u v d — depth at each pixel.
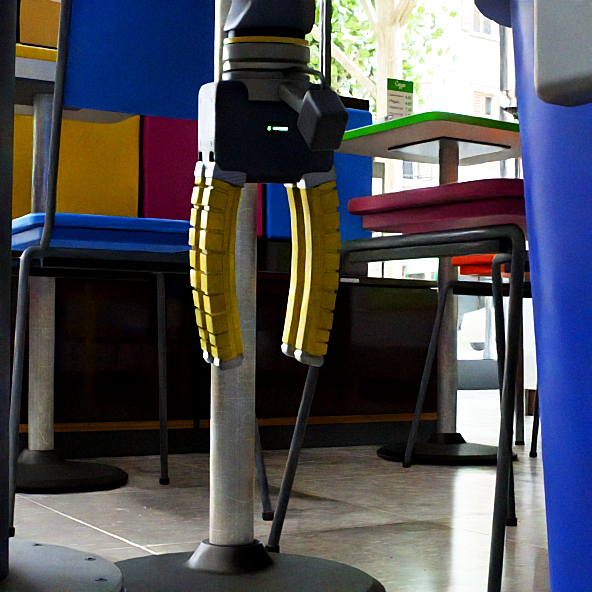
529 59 0.234
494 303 2.022
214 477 1.476
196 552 1.479
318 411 3.507
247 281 1.477
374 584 1.473
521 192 1.509
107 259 2.089
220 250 0.790
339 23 24.118
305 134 0.734
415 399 3.714
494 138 3.147
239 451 1.468
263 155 0.791
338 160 4.077
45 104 2.598
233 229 0.794
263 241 3.952
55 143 1.979
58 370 3.052
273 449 3.454
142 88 2.027
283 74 0.786
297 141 0.799
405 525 2.098
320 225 0.815
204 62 2.078
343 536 1.975
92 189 3.565
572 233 0.224
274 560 1.531
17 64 2.347
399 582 1.606
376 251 1.729
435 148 3.286
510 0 0.246
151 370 3.202
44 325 2.592
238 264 1.471
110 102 2.006
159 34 2.022
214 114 0.782
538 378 0.243
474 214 1.571
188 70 2.064
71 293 3.075
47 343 2.595
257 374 3.390
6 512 0.784
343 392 3.559
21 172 3.439
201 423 3.309
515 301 1.457
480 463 3.151
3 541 0.776
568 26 0.192
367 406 3.608
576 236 0.223
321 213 0.814
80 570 0.814
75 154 3.535
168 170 3.710
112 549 1.813
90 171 3.562
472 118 2.959
